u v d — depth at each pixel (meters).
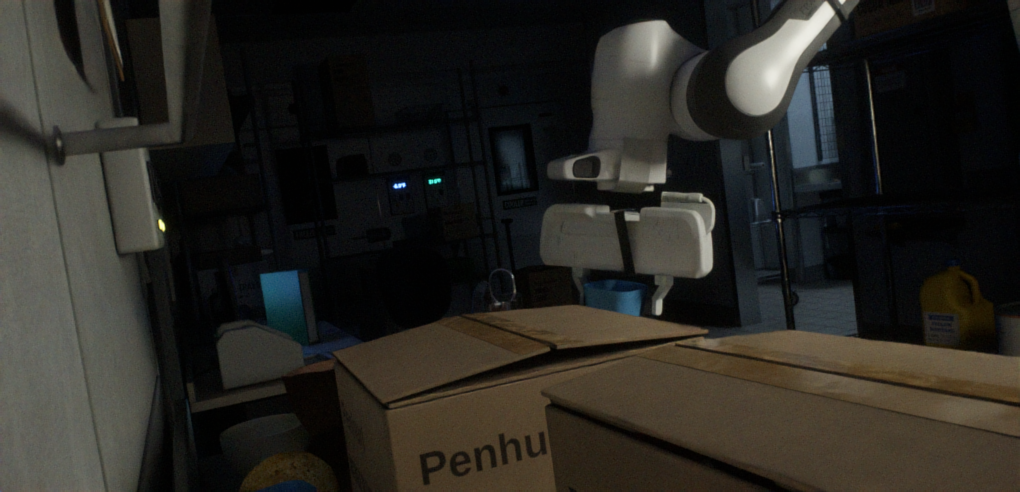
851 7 0.851
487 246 7.396
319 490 0.900
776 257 8.170
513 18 7.157
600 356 0.640
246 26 6.163
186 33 0.275
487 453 0.607
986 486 0.260
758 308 6.270
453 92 7.297
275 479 0.891
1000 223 4.124
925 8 2.083
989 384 0.352
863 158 4.892
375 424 0.618
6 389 0.299
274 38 6.672
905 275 4.741
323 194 9.975
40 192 0.456
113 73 1.385
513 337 0.683
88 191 0.728
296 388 1.053
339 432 1.092
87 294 0.596
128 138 0.565
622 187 0.900
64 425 0.409
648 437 0.440
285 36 6.654
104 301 0.707
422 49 7.188
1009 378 0.362
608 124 0.899
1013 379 0.360
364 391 0.656
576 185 7.750
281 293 3.298
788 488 0.308
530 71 7.557
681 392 0.421
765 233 8.265
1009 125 3.537
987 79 4.062
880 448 0.307
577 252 0.954
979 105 4.129
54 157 0.519
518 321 0.781
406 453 0.587
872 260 4.951
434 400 0.593
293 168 9.843
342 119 5.316
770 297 7.373
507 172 10.399
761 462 0.318
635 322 0.730
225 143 2.500
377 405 0.603
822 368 0.411
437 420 0.594
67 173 0.596
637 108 0.887
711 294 6.507
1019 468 0.266
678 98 0.889
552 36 7.629
